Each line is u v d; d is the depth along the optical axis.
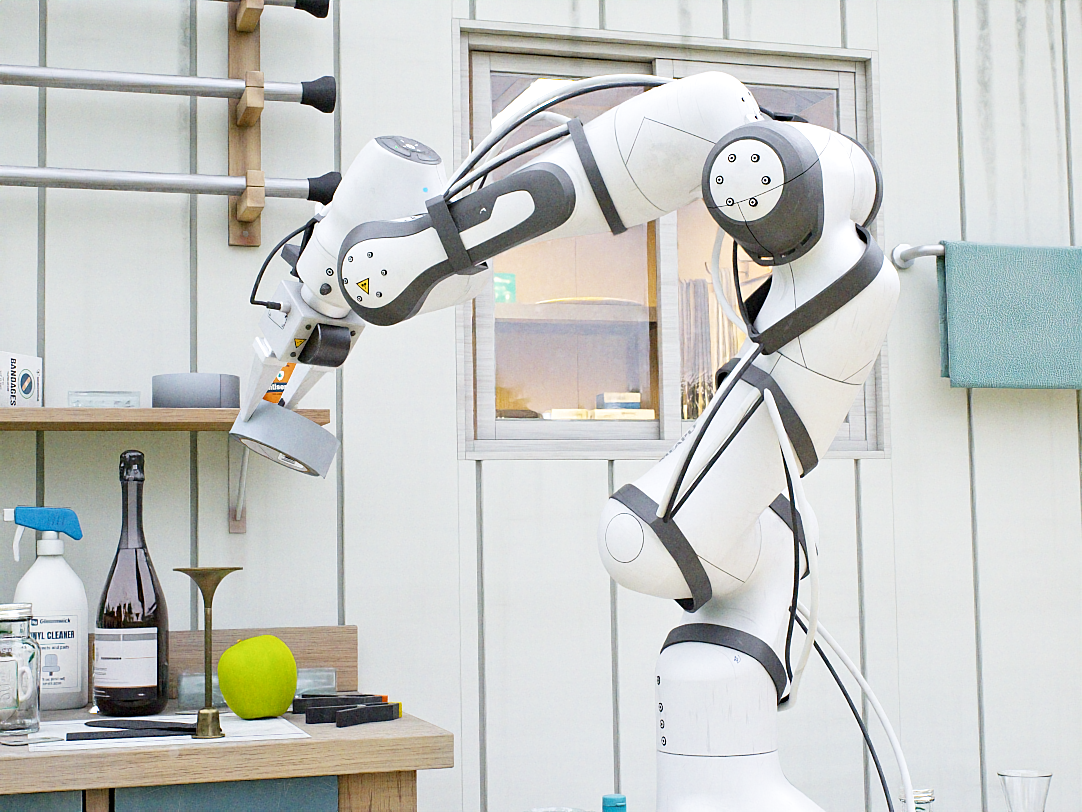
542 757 2.431
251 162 2.355
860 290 1.414
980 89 2.735
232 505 2.325
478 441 2.460
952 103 2.718
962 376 2.584
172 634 2.254
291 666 1.975
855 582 2.601
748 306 1.503
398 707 1.966
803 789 2.548
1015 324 2.624
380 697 2.055
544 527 2.459
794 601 1.461
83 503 2.270
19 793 1.713
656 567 1.442
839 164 1.430
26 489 2.249
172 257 2.330
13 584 2.235
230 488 2.326
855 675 1.644
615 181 1.519
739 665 1.489
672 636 1.547
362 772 1.783
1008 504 2.691
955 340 2.586
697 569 1.454
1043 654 2.689
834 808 2.561
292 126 2.394
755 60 2.641
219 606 2.312
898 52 2.695
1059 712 2.689
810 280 1.428
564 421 2.530
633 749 2.473
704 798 1.477
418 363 2.422
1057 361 2.638
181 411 2.150
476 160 1.552
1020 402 2.712
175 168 2.341
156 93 2.281
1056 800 2.675
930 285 2.680
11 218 2.271
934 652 2.632
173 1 2.358
